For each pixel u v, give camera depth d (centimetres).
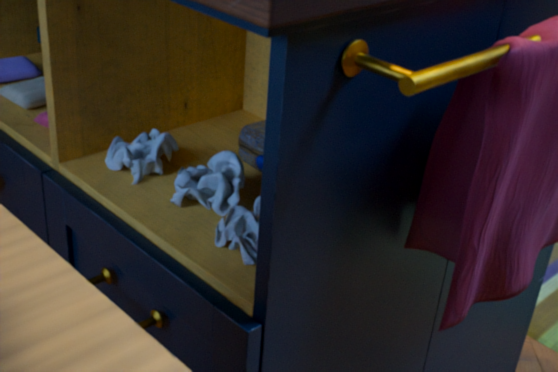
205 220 81.7
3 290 34.5
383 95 66.5
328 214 68.1
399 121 70.1
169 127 101.4
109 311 33.7
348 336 80.6
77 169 90.2
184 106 101.7
